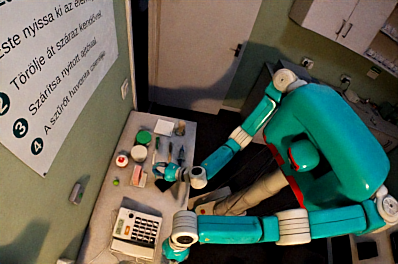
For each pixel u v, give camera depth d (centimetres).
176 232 36.0
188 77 194.0
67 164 50.7
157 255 66.2
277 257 127.6
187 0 125.3
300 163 44.6
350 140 31.4
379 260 59.1
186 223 37.1
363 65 118.9
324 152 38.0
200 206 139.7
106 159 86.1
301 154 45.1
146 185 85.6
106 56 61.6
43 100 35.0
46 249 41.7
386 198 22.9
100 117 69.8
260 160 193.2
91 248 66.5
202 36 150.3
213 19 134.1
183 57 174.1
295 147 47.4
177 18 140.9
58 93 39.8
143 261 64.5
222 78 184.2
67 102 44.6
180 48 166.2
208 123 224.9
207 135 213.4
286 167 55.8
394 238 53.0
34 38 27.4
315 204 41.8
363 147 29.8
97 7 45.5
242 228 35.4
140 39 368.0
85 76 50.8
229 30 138.6
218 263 129.6
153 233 68.9
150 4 137.8
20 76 26.8
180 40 158.9
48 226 42.8
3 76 23.1
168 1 129.2
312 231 29.8
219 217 38.6
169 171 68.6
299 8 101.5
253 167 187.7
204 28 143.3
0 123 24.5
